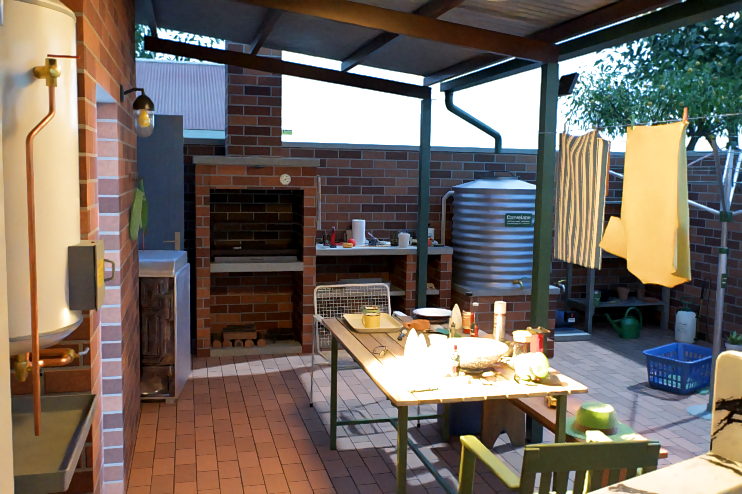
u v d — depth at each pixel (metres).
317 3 3.624
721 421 1.846
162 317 4.700
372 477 3.683
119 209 3.311
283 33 5.117
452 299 6.760
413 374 2.962
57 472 1.680
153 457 3.883
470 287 6.473
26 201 1.713
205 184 5.804
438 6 3.625
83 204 2.224
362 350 3.343
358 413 4.657
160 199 5.637
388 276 7.028
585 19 3.615
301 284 6.185
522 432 4.140
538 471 2.065
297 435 4.248
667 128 2.998
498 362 3.149
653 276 3.162
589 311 7.116
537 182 4.089
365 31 4.669
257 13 4.570
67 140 1.821
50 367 2.250
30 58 1.695
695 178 7.023
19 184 1.698
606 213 7.585
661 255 3.106
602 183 3.539
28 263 1.729
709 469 1.765
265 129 6.108
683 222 2.946
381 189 6.916
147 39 5.436
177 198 5.665
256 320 6.622
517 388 2.795
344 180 6.812
